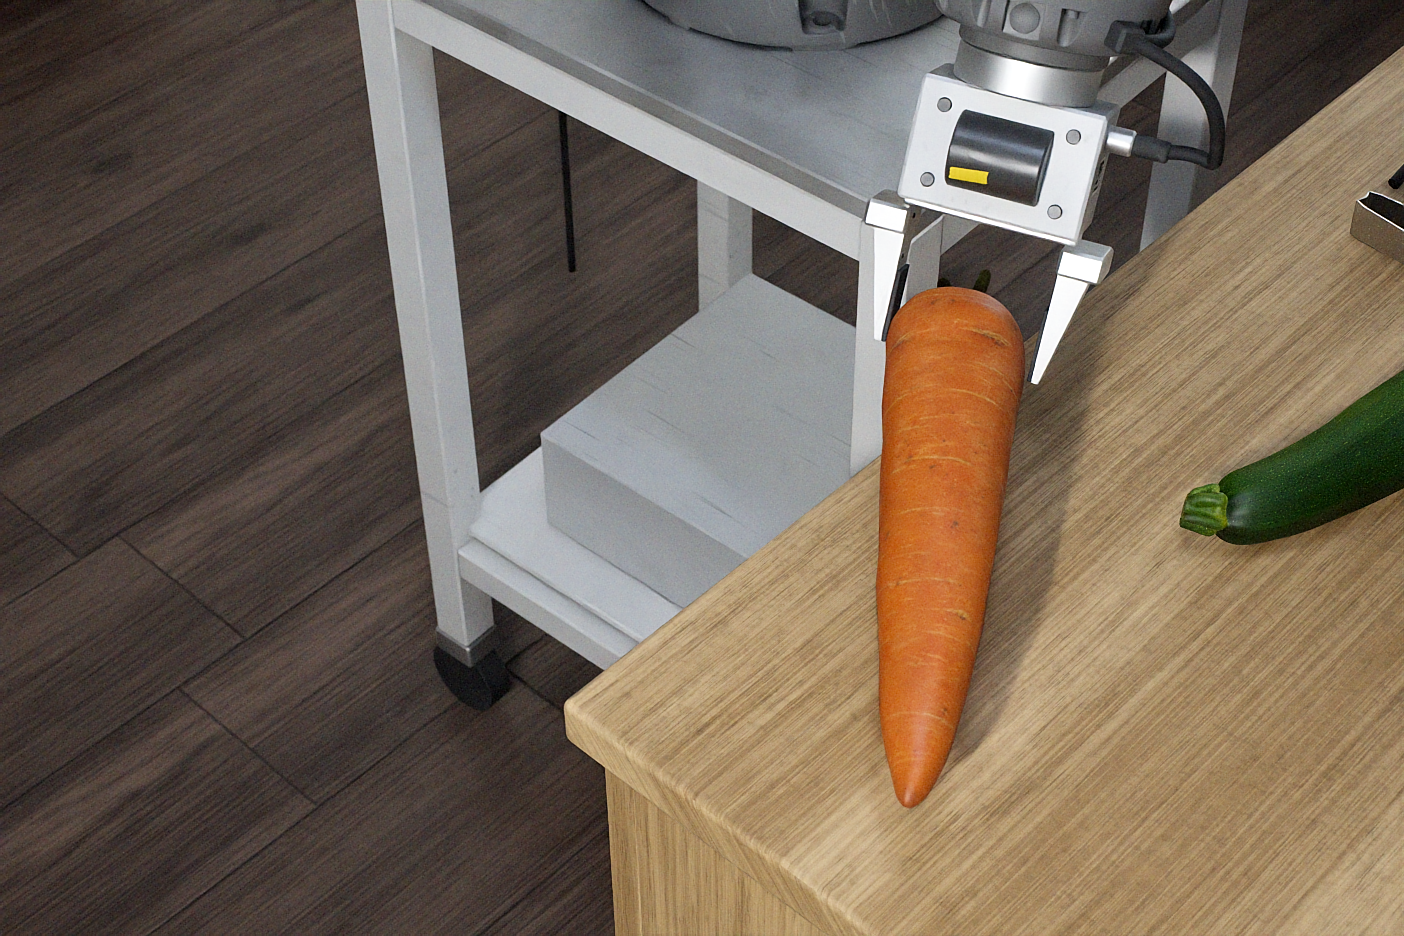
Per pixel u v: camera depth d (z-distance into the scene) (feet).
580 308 7.866
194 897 6.138
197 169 8.456
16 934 6.059
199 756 6.482
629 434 5.870
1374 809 3.032
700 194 6.433
